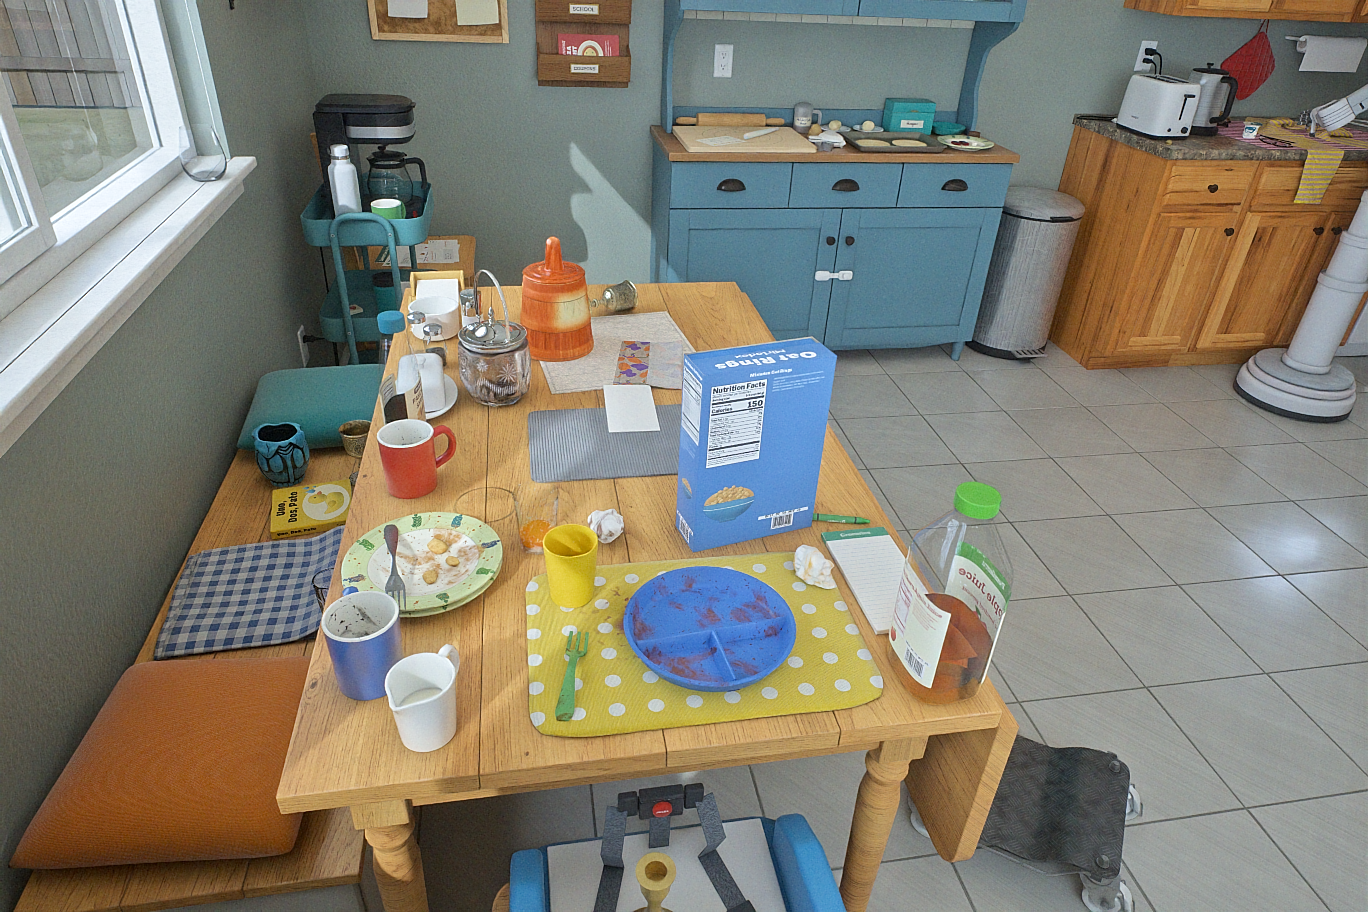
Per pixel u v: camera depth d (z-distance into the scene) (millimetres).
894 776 1144
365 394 2008
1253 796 1832
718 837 1022
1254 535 2649
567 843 1070
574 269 1720
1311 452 3107
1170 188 3139
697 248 3138
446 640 1071
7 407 1054
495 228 3396
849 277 3280
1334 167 3202
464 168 3259
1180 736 1961
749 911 997
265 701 1229
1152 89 3158
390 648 967
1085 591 2382
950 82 3423
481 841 1658
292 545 1643
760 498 1241
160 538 1578
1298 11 3198
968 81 3378
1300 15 3224
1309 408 3269
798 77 3308
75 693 1264
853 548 1257
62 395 1273
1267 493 2858
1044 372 3575
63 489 1262
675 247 3113
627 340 1847
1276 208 3283
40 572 1192
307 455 1829
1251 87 3624
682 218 3062
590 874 1031
